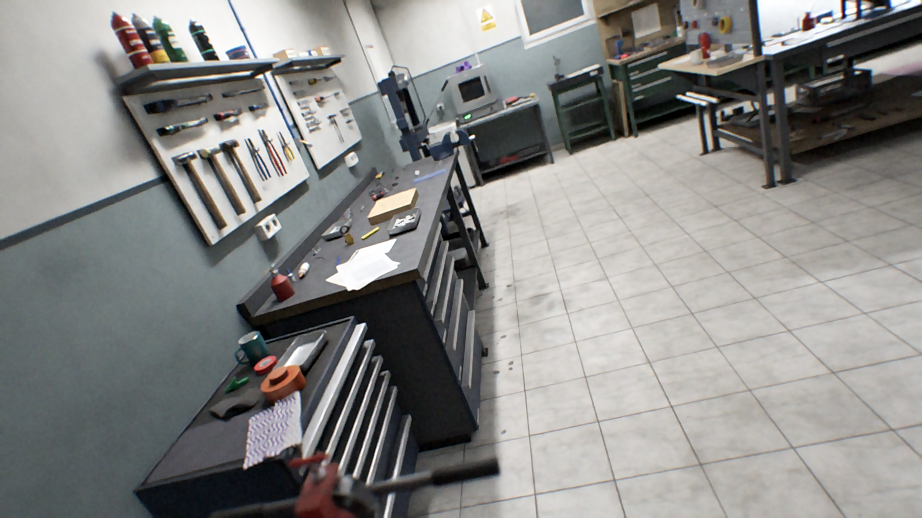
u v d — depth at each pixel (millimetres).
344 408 1464
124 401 1363
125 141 1632
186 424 1485
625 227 3620
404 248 2064
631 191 4231
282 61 2762
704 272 2733
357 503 754
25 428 1111
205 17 2317
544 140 6404
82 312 1319
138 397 1409
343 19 4592
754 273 2564
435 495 1973
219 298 1857
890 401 1655
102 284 1401
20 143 1287
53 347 1221
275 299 2050
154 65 1627
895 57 5037
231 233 2041
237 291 1971
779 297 2326
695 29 3825
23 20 1397
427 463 2149
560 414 2136
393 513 1643
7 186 1224
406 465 1857
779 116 3187
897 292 2092
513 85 6226
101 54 1639
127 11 1818
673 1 5670
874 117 3258
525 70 6141
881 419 1611
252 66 2388
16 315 1160
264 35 2874
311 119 3100
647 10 5729
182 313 1659
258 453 1228
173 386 1538
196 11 2259
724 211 3304
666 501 1613
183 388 1573
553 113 6328
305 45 3463
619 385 2170
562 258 3519
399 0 5927
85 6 1631
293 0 3486
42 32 1445
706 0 3498
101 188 1489
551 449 1978
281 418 1329
